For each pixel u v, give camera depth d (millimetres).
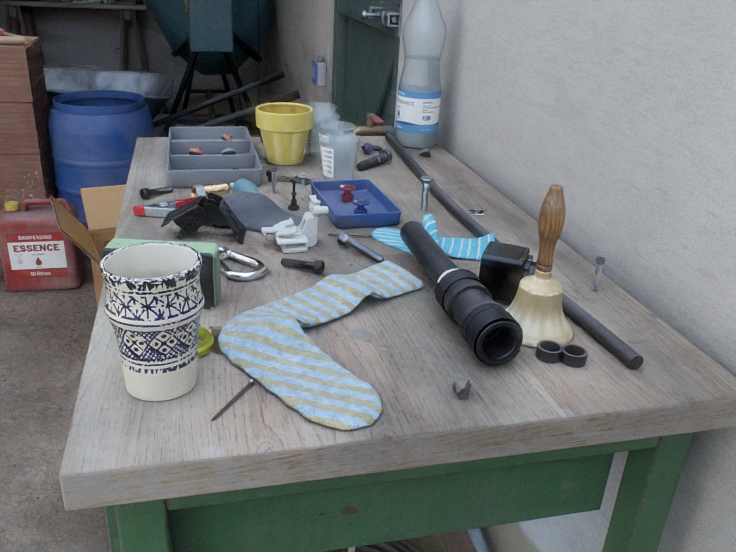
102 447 528
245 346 652
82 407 572
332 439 552
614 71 872
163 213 974
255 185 1041
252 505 651
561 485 743
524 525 1196
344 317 738
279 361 637
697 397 635
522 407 606
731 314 701
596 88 913
